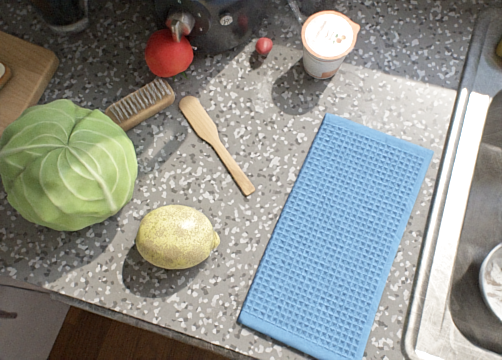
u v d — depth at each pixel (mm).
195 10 607
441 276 615
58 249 629
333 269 615
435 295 609
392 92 688
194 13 613
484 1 727
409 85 691
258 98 687
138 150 666
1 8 727
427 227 631
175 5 611
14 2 730
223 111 682
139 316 605
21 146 534
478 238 813
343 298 604
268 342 596
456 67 698
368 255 618
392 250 620
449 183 648
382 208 635
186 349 1458
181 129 674
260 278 613
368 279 610
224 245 629
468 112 677
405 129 673
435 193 644
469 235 814
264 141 669
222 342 596
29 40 713
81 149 540
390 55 705
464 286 792
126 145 586
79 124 551
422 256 621
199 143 668
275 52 707
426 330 597
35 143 533
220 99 687
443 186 646
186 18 611
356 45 710
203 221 581
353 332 592
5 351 1076
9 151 538
